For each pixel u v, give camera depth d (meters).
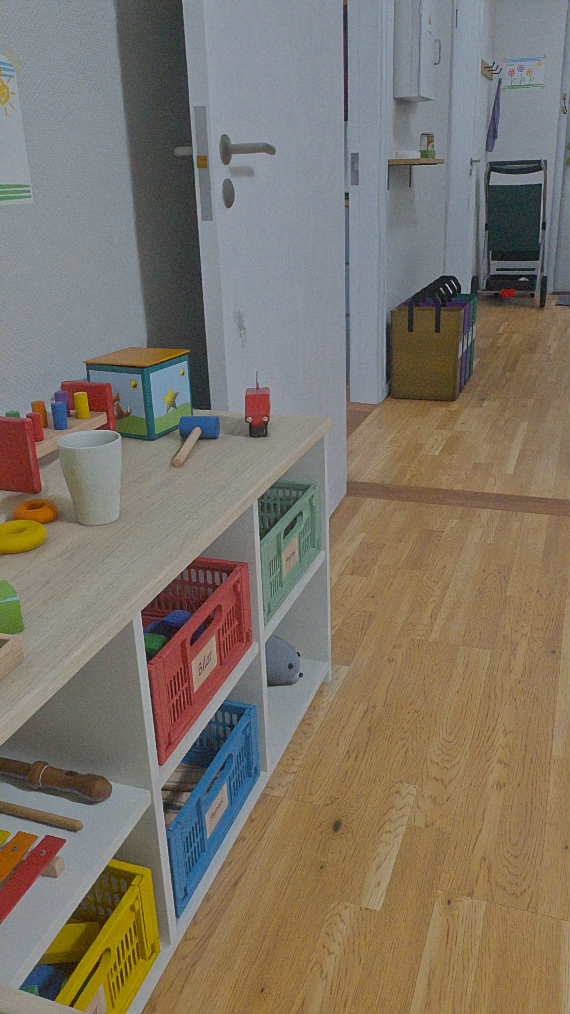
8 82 1.266
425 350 3.694
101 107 1.505
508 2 6.062
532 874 1.227
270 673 1.586
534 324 5.501
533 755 1.475
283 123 1.814
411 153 3.459
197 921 1.170
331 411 2.418
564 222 6.584
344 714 1.606
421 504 2.604
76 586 0.914
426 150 3.639
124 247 1.623
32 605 0.876
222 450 1.352
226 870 1.255
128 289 1.652
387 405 3.722
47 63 1.350
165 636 1.228
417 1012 1.032
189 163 1.843
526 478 2.788
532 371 4.241
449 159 4.806
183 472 1.257
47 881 0.862
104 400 1.348
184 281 1.874
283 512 1.597
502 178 6.497
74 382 1.358
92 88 1.474
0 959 0.777
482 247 6.665
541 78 6.163
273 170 1.777
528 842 1.286
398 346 3.728
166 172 1.750
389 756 1.486
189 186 1.854
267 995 1.061
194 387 1.973
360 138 3.351
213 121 1.461
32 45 1.312
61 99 1.394
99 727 0.976
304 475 1.553
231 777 1.266
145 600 0.904
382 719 1.588
